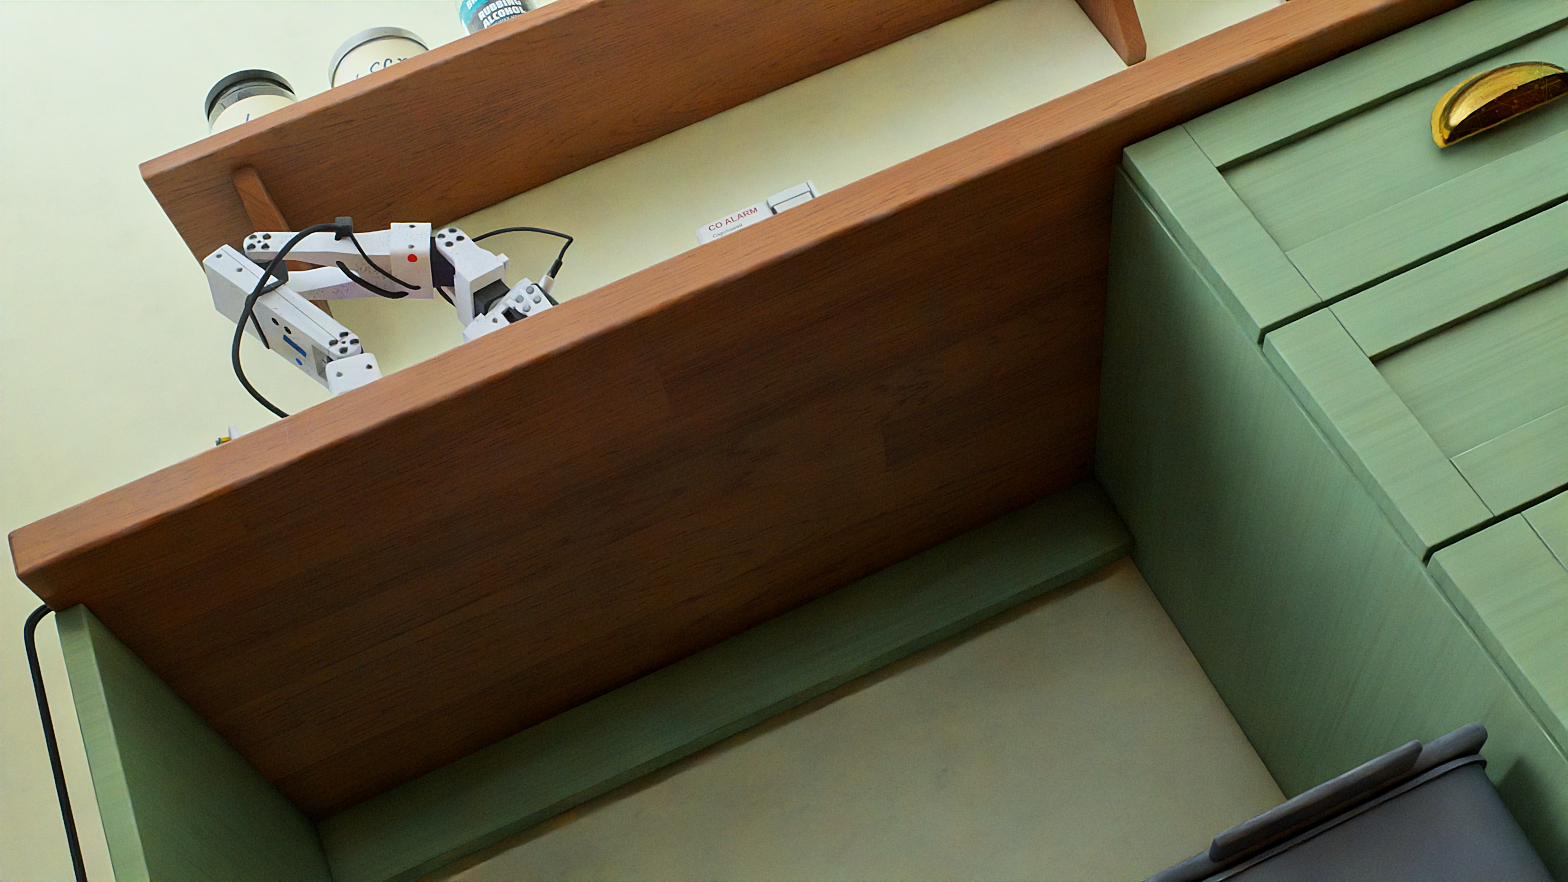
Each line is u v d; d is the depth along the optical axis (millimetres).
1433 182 1055
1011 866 1317
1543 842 933
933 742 1376
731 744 1394
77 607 1015
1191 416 1165
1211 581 1270
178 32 1905
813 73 1761
